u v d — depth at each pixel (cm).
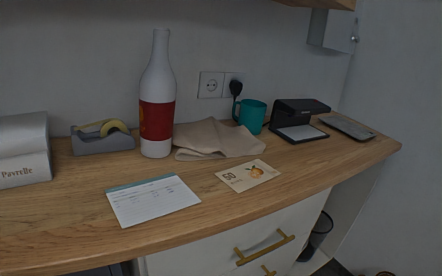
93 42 51.9
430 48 70.1
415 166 81.9
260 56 78.2
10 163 33.9
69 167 44.9
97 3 48.2
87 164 47.0
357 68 102.9
